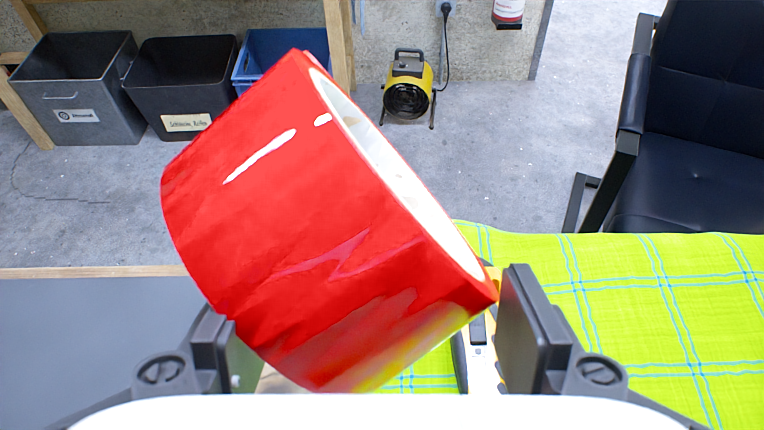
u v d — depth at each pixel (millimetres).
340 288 113
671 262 436
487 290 139
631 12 2397
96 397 368
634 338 392
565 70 2107
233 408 73
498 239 457
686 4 1055
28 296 424
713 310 409
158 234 1591
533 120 1908
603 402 76
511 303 134
